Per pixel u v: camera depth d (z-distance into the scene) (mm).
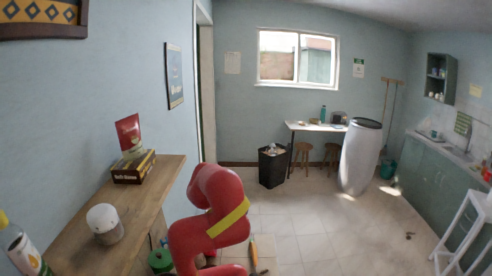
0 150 158
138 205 403
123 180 474
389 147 2871
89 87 401
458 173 1092
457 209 1035
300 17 2205
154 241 768
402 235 1491
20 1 120
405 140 2036
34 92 229
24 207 203
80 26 300
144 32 650
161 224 866
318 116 2738
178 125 1180
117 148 551
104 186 462
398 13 1512
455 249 939
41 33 198
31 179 230
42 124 260
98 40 400
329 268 1353
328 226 1826
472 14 498
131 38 566
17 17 131
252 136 2899
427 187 1569
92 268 232
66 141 334
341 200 2207
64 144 328
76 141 368
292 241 1692
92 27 361
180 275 366
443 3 727
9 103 171
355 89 2542
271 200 2299
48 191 273
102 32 407
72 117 350
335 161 2783
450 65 1238
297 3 2126
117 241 295
